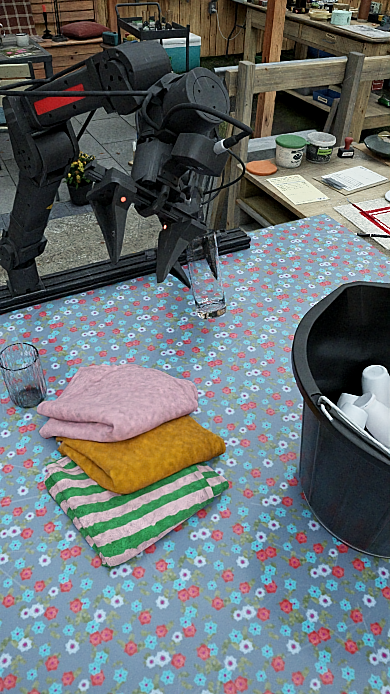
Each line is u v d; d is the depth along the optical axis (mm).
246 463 791
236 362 959
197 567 667
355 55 1962
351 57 1983
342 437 504
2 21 5038
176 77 542
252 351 982
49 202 865
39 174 762
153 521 678
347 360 743
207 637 602
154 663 580
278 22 3056
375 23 3997
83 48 5107
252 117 4691
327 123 2225
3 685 558
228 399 889
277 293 1125
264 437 829
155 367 945
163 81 535
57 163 766
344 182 1835
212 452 771
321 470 619
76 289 1103
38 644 592
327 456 586
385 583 653
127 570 662
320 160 1960
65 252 2883
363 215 1652
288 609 628
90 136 4258
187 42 4059
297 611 626
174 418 797
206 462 791
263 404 882
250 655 588
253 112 4803
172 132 552
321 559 677
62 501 715
